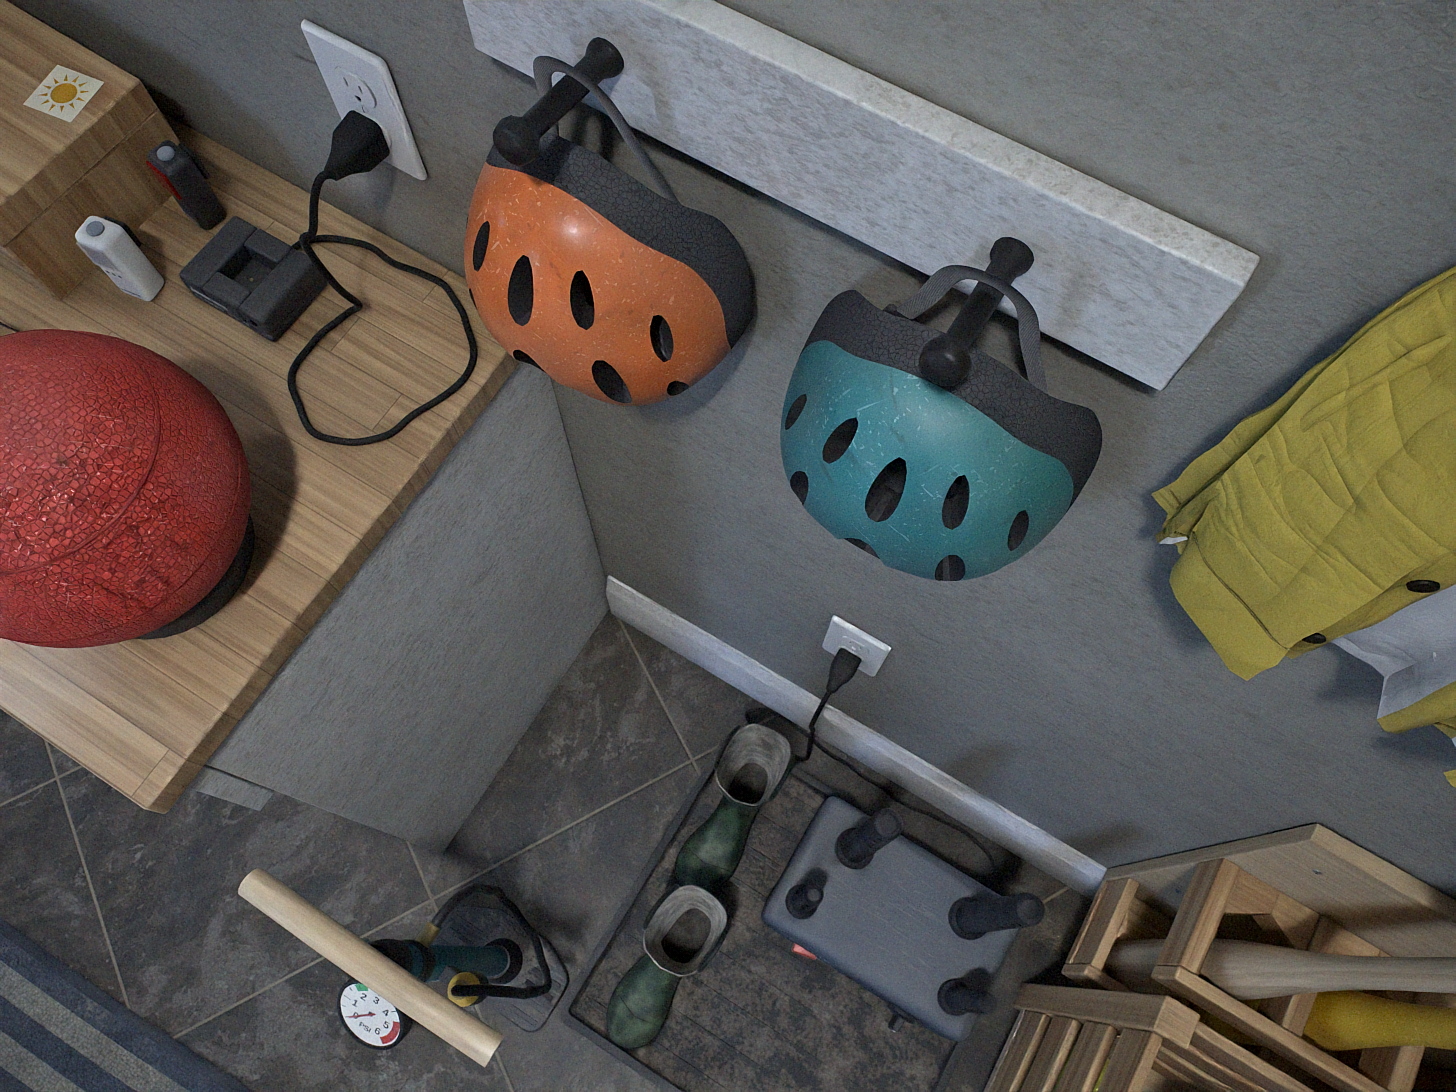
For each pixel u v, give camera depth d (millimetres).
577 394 1008
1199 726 874
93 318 895
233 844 1509
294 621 803
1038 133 463
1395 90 365
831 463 562
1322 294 452
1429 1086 1246
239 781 865
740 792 1522
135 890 1484
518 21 557
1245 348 501
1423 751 716
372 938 1467
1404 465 395
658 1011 1395
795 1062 1416
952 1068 1402
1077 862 1401
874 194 520
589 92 575
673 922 1448
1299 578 484
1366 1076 1009
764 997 1445
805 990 1449
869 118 479
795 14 481
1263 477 472
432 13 629
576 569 1389
